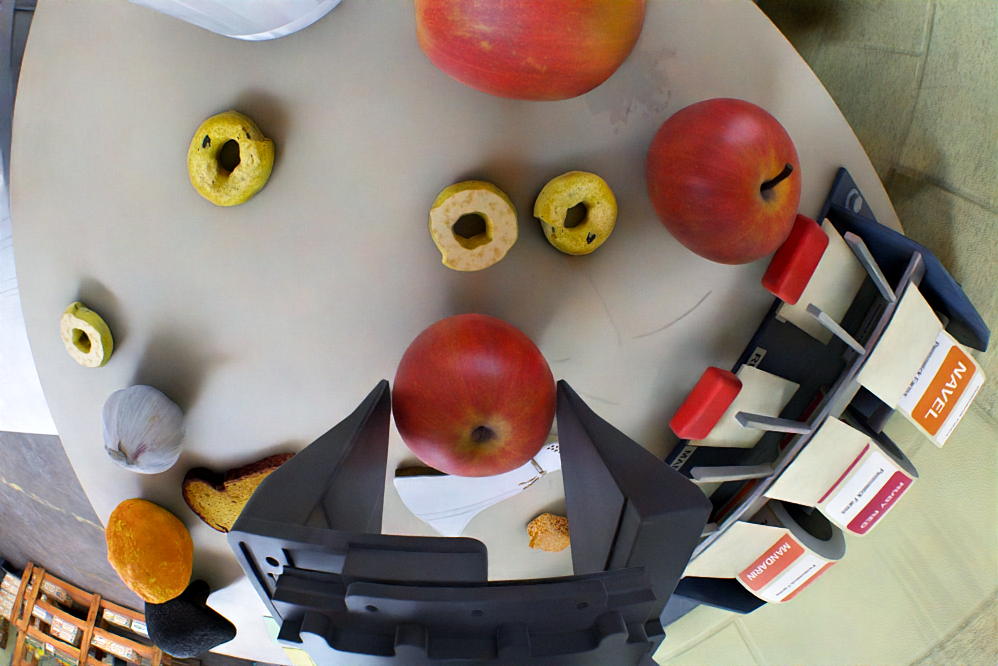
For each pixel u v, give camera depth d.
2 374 0.149
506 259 0.169
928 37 0.201
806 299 0.179
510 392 0.130
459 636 0.064
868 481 0.183
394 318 0.170
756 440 0.245
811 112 0.159
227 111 0.106
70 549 1.364
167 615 0.190
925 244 0.265
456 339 0.134
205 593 0.246
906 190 0.287
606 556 0.096
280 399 0.177
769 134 0.103
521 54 0.078
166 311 0.137
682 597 0.244
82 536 1.322
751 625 0.354
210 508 0.195
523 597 0.061
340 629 0.062
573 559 0.124
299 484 0.085
